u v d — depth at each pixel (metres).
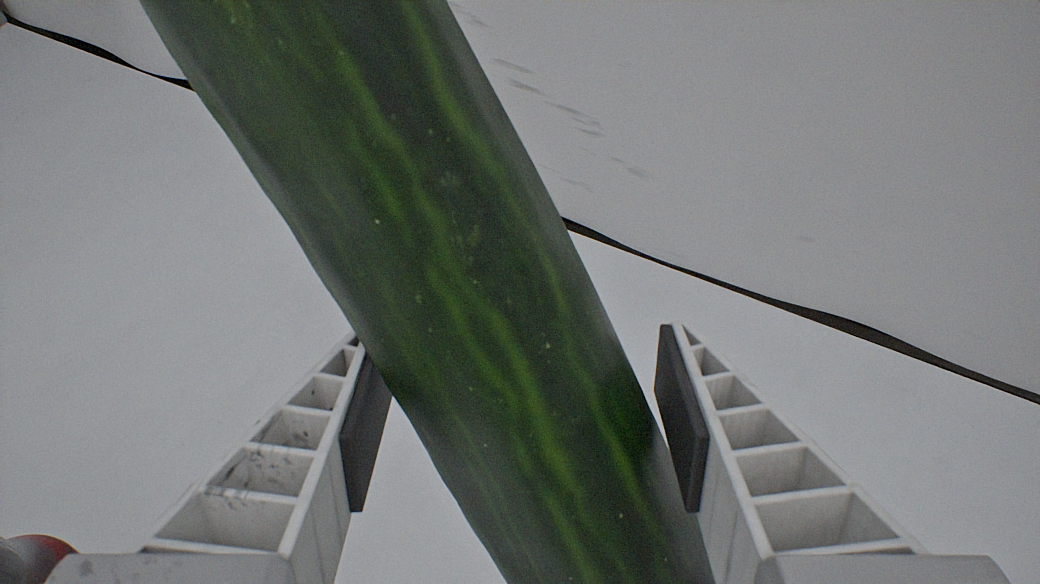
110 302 0.457
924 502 0.354
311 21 0.081
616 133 0.410
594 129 0.418
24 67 0.627
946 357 0.403
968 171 0.328
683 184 0.408
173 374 0.421
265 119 0.090
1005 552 0.338
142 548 0.085
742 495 0.092
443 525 0.358
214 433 0.395
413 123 0.088
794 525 0.093
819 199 0.372
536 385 0.104
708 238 0.427
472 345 0.100
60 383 0.420
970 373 0.568
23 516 0.370
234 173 0.528
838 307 0.421
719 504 0.100
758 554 0.083
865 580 0.076
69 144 0.558
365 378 0.118
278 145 0.092
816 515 0.093
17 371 0.427
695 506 0.111
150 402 0.409
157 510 0.369
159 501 0.372
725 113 0.363
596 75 0.392
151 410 0.406
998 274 0.353
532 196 0.103
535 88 0.422
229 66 0.087
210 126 0.564
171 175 0.530
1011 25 0.280
